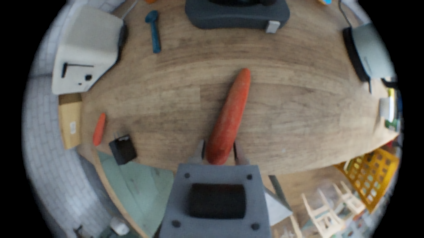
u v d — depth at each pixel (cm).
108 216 60.7
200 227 6.5
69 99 19.9
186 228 6.4
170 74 18.0
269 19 9.7
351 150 13.3
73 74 9.7
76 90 16.8
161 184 100.3
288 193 116.7
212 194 7.7
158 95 19.4
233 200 7.2
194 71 17.3
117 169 52.0
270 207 33.8
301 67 13.5
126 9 14.5
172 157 22.0
